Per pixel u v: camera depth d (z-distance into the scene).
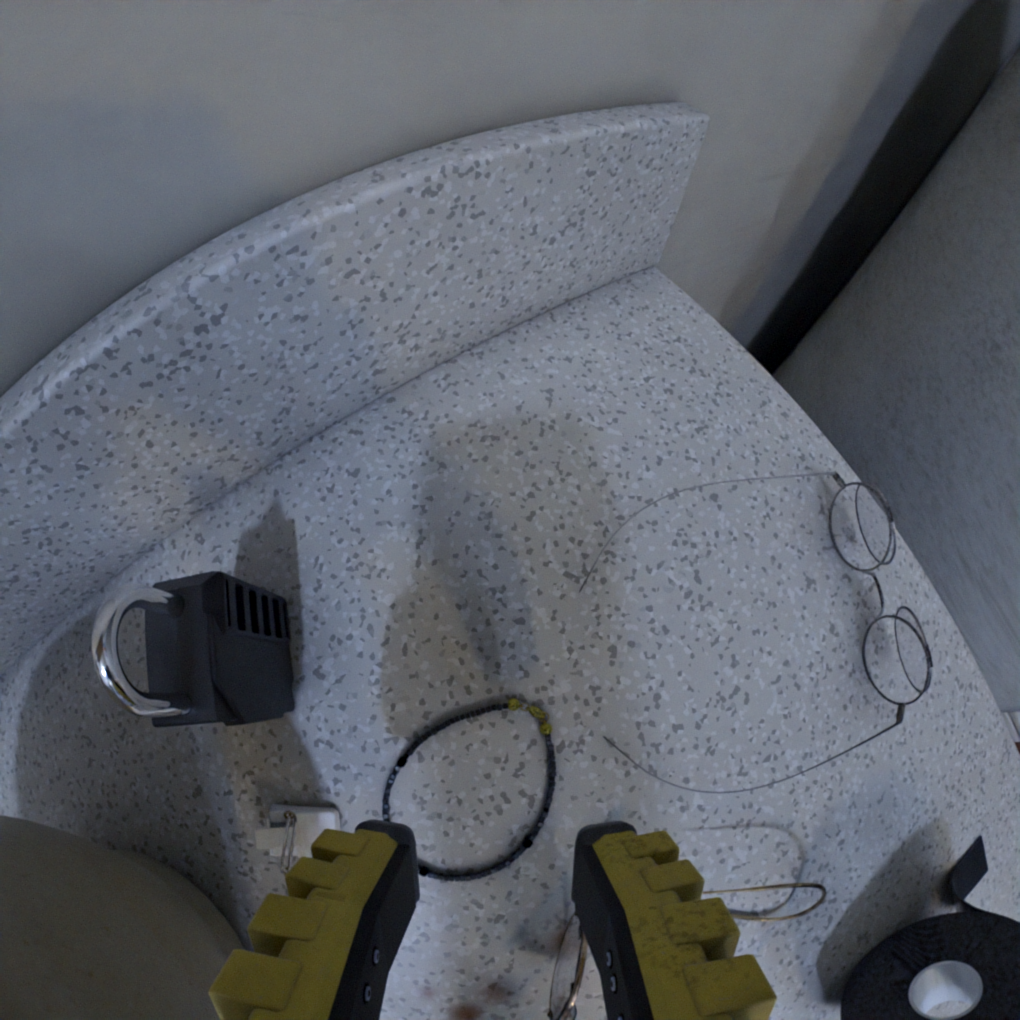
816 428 0.186
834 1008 0.095
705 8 0.097
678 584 0.159
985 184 0.142
